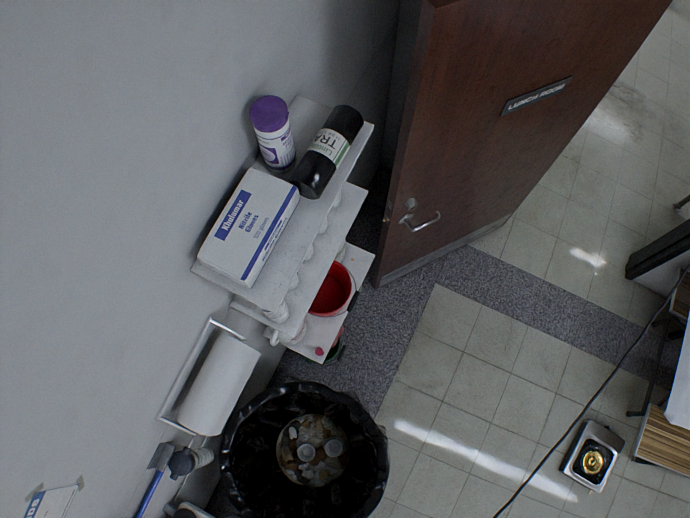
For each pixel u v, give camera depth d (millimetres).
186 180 847
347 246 2029
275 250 1032
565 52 1104
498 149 1543
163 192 790
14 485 652
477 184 1791
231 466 1674
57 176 531
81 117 527
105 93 548
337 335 2088
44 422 692
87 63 493
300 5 942
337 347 2503
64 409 741
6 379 567
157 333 995
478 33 875
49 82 452
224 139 916
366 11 1362
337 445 2170
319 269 1403
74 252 624
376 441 1689
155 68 618
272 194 999
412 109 1064
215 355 1248
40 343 620
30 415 648
